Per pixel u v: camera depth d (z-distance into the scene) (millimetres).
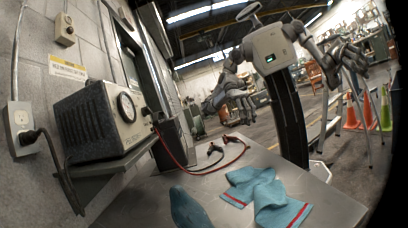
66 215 225
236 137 588
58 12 436
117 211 316
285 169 227
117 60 945
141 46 1972
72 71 460
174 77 5467
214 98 831
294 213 107
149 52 2179
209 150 564
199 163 511
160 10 4005
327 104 760
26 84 262
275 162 277
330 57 260
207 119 7940
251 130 2960
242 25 6263
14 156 165
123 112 288
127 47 1669
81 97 278
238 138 569
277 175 226
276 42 631
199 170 442
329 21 3848
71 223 220
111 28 1015
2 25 193
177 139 544
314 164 616
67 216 226
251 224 143
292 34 561
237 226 154
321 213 68
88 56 598
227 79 590
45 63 342
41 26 341
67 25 430
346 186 288
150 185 452
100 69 676
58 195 237
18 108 193
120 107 288
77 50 526
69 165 315
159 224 231
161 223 234
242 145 502
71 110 280
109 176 230
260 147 406
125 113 293
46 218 173
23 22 265
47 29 368
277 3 4512
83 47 574
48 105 320
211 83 8689
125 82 951
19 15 228
